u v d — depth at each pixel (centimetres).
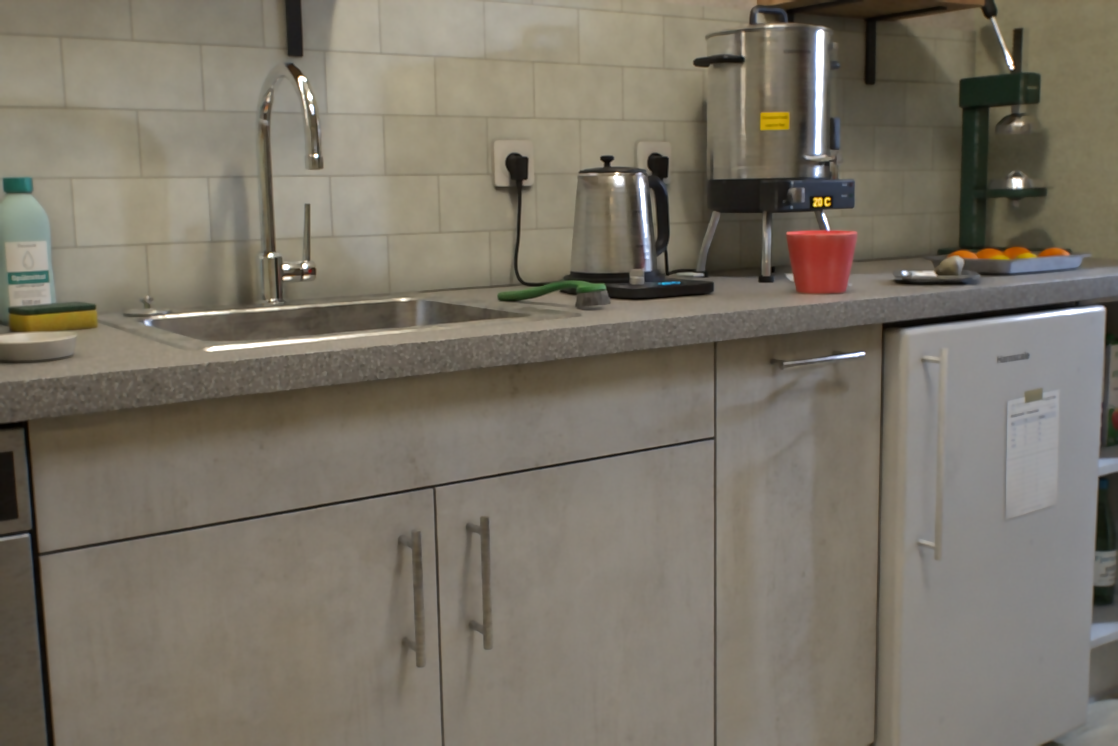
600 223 191.9
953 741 201.9
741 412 171.8
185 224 181.4
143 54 175.4
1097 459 217.5
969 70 280.3
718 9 235.7
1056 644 216.3
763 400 174.0
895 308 182.1
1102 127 257.1
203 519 128.8
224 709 132.4
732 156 213.3
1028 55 270.0
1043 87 267.7
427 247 205.0
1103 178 258.0
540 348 146.2
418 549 139.1
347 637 140.0
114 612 124.5
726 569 173.4
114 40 172.9
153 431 124.8
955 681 200.4
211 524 130.4
